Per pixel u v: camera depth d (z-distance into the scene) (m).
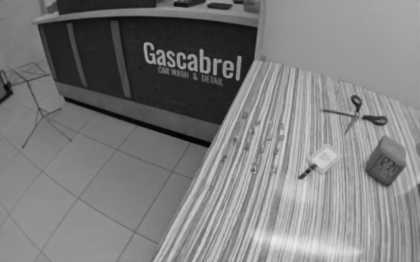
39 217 1.057
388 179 0.380
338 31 0.613
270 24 0.696
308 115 0.564
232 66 1.051
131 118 1.677
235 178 0.421
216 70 1.099
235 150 0.473
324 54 0.687
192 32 1.006
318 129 0.525
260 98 0.612
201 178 0.421
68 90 1.749
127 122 1.729
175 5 0.937
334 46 0.653
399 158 0.343
